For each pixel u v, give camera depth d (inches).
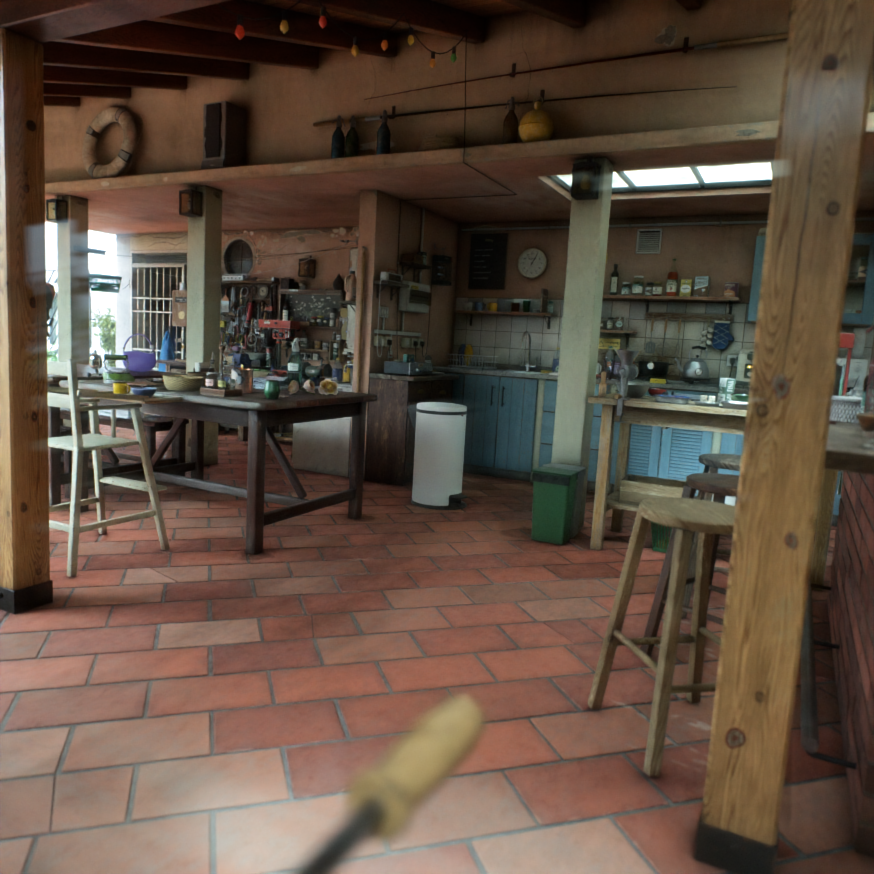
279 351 290.37
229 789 67.71
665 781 72.80
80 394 121.49
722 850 60.50
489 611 116.96
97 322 387.10
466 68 179.77
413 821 64.64
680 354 227.84
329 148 200.79
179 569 129.06
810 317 54.17
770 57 148.45
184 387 149.07
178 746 74.21
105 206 265.18
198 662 93.27
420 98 186.40
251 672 91.60
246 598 116.78
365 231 212.68
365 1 131.05
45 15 91.35
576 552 154.14
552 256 244.85
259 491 138.94
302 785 68.94
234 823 63.08
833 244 53.06
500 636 107.11
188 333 225.18
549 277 245.98
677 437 208.85
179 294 315.12
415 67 186.30
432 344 251.59
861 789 64.06
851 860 62.67
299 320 296.78
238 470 225.31
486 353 259.02
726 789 60.06
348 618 110.81
